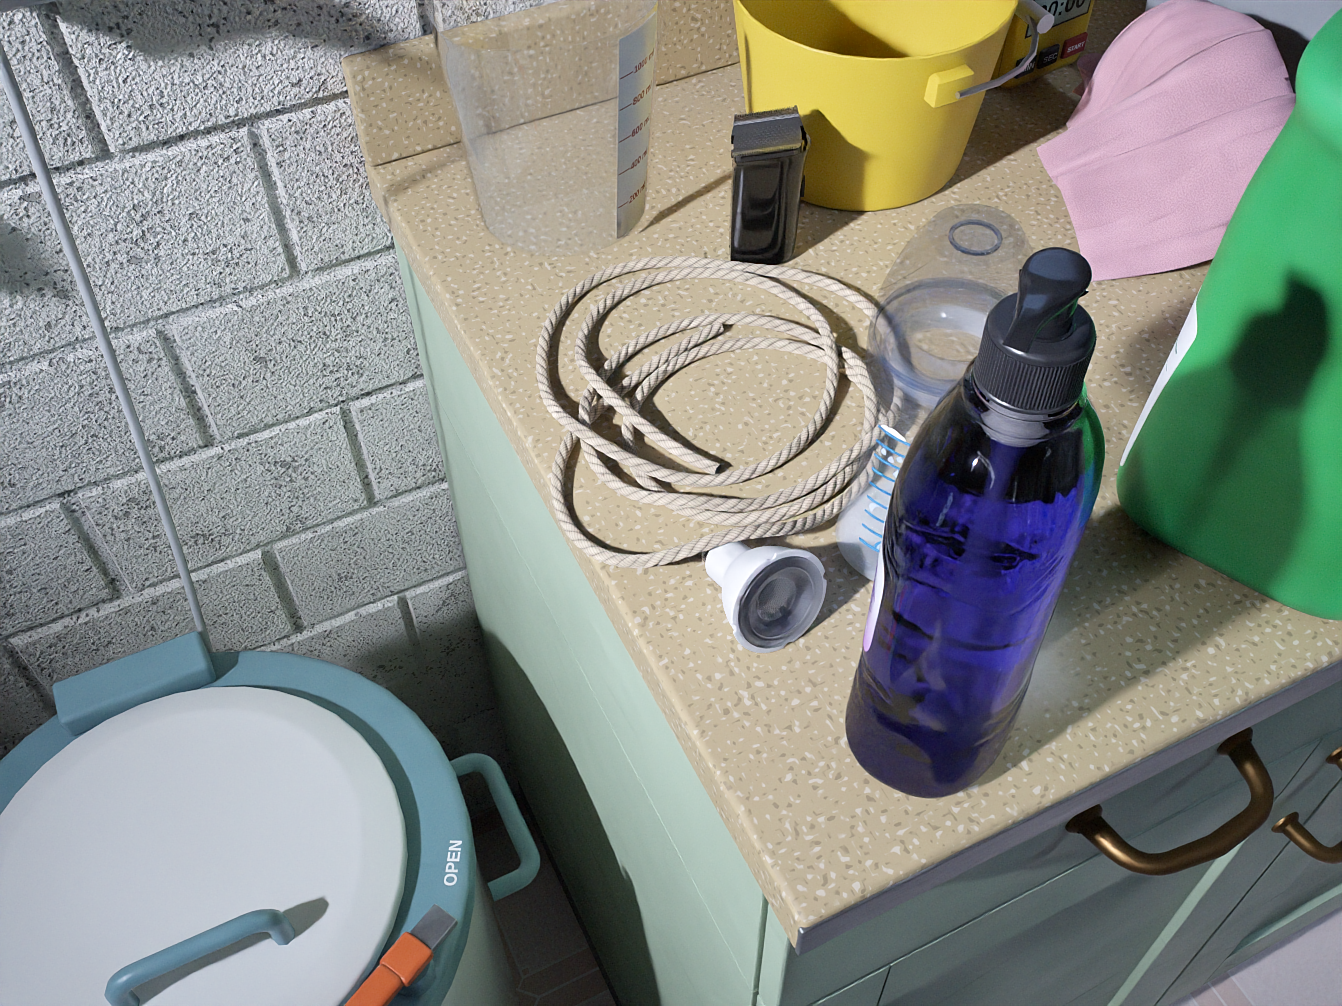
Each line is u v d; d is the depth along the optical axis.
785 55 0.690
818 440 0.647
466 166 0.797
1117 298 0.713
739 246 0.721
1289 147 0.463
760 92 0.731
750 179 0.687
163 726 0.844
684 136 0.814
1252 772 0.645
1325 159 0.447
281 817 0.800
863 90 0.686
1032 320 0.349
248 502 0.972
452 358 0.810
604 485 0.630
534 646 0.929
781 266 0.733
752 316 0.697
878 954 0.643
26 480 0.866
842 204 0.758
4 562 0.907
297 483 0.981
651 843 0.774
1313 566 0.546
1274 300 0.485
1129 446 0.588
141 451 0.745
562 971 1.359
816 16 0.806
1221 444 0.539
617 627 0.603
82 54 0.687
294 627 1.104
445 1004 0.792
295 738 0.837
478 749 1.371
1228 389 0.521
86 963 0.743
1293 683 0.559
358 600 1.111
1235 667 0.560
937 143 0.730
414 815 0.823
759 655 0.566
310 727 0.844
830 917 0.495
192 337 0.845
